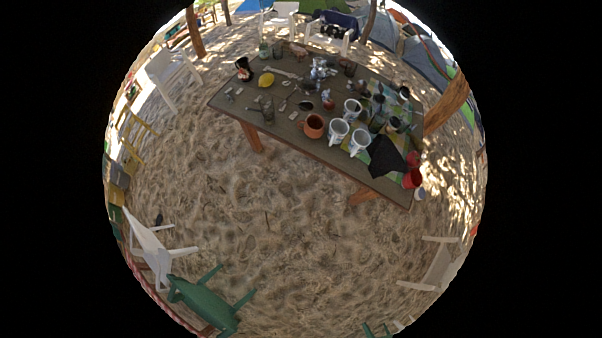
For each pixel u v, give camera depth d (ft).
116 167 3.375
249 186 4.713
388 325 2.762
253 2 8.789
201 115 5.530
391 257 3.993
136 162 4.790
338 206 4.538
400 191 2.171
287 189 4.697
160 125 5.515
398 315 2.931
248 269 3.959
